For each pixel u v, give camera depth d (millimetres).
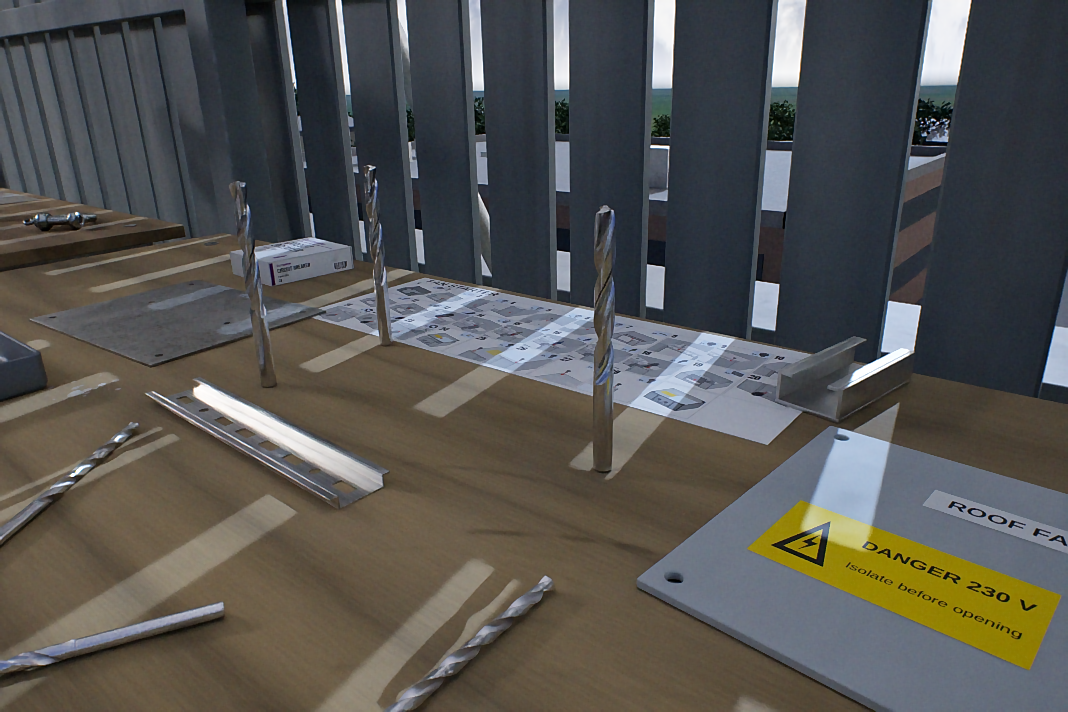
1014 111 534
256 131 1069
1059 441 398
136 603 289
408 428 430
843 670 242
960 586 280
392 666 255
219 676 253
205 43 1003
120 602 290
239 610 284
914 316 1604
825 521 322
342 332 598
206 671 255
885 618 265
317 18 983
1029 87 525
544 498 355
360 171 1015
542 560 309
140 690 247
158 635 272
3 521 346
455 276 954
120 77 1375
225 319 630
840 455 378
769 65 640
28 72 1639
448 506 350
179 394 482
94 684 250
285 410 457
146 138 1393
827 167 627
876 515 326
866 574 288
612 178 764
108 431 435
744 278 703
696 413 439
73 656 260
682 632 268
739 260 701
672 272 750
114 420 449
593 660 256
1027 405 441
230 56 1018
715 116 676
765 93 645
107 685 250
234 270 785
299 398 474
